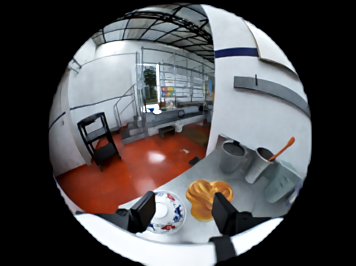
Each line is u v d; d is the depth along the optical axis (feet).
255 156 0.699
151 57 8.492
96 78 5.321
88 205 1.404
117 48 4.883
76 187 1.753
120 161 4.752
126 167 4.347
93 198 1.943
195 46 8.462
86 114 4.498
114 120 9.152
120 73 7.182
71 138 2.404
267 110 0.634
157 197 0.532
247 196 0.609
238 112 0.984
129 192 2.953
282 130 0.506
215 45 0.752
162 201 0.498
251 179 0.724
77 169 2.919
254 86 0.643
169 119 8.820
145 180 3.690
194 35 5.137
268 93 0.536
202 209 0.515
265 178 0.721
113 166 4.262
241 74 0.732
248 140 0.964
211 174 0.995
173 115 8.920
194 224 0.474
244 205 0.527
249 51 0.451
